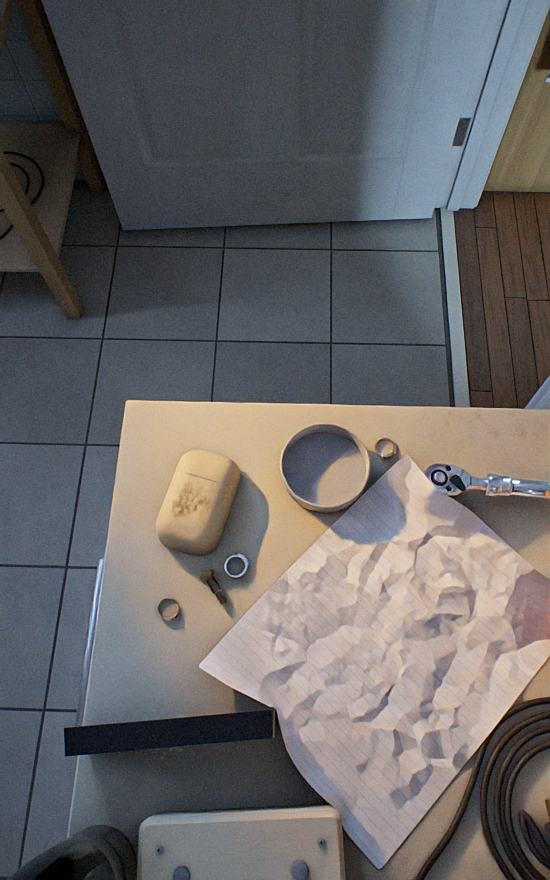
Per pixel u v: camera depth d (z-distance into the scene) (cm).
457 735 54.7
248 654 57.2
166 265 183.4
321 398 167.0
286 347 172.8
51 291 180.4
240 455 64.7
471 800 53.0
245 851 46.6
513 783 53.0
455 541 61.0
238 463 64.4
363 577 59.9
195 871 46.2
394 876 51.1
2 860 129.0
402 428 65.7
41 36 149.1
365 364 170.6
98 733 49.6
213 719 49.9
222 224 186.1
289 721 54.9
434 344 172.8
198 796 53.3
